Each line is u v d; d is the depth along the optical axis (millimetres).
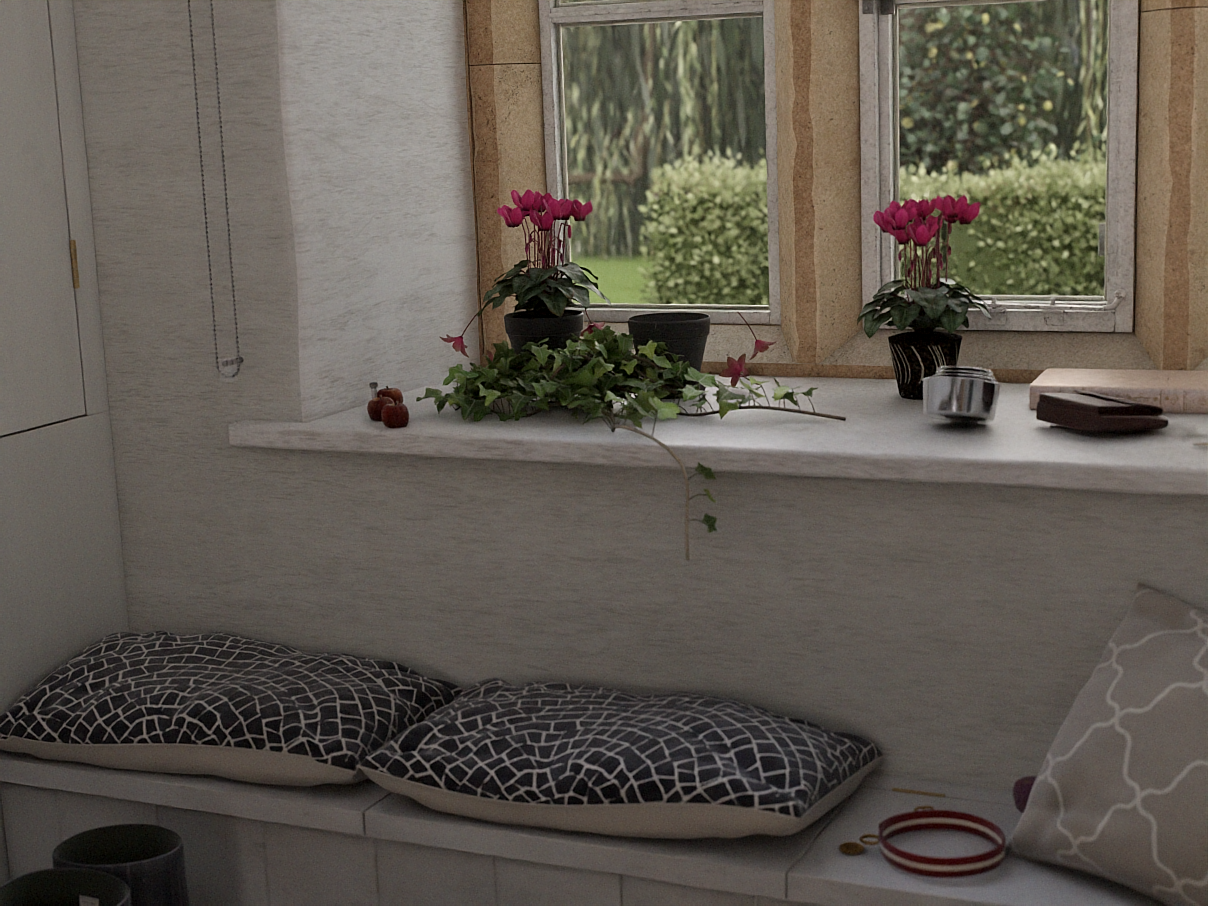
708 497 2096
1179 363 2385
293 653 2381
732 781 1900
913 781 2118
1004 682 2062
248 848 2198
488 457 2237
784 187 2593
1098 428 2052
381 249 2530
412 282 2613
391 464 2343
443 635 2360
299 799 2136
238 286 2388
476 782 2026
